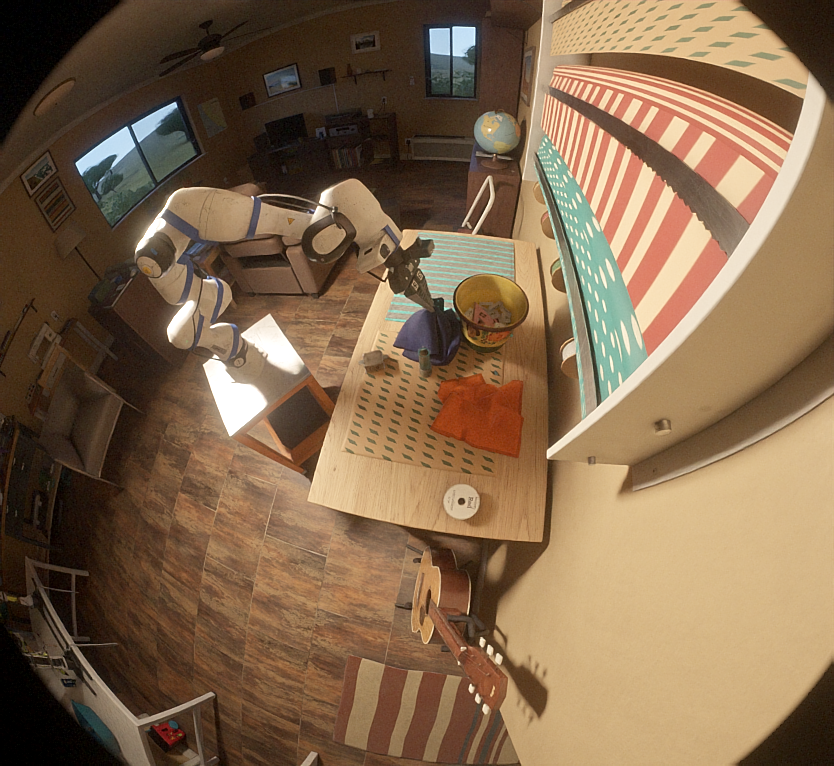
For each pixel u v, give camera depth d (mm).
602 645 233
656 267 166
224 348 803
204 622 994
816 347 70
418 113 2968
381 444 651
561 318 713
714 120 70
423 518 569
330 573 1230
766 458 114
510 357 756
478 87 2500
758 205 63
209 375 990
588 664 236
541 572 531
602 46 146
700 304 101
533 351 764
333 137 3021
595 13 115
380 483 608
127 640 724
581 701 197
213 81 1968
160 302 1562
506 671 493
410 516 572
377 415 686
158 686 590
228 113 2658
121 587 959
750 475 127
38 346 968
